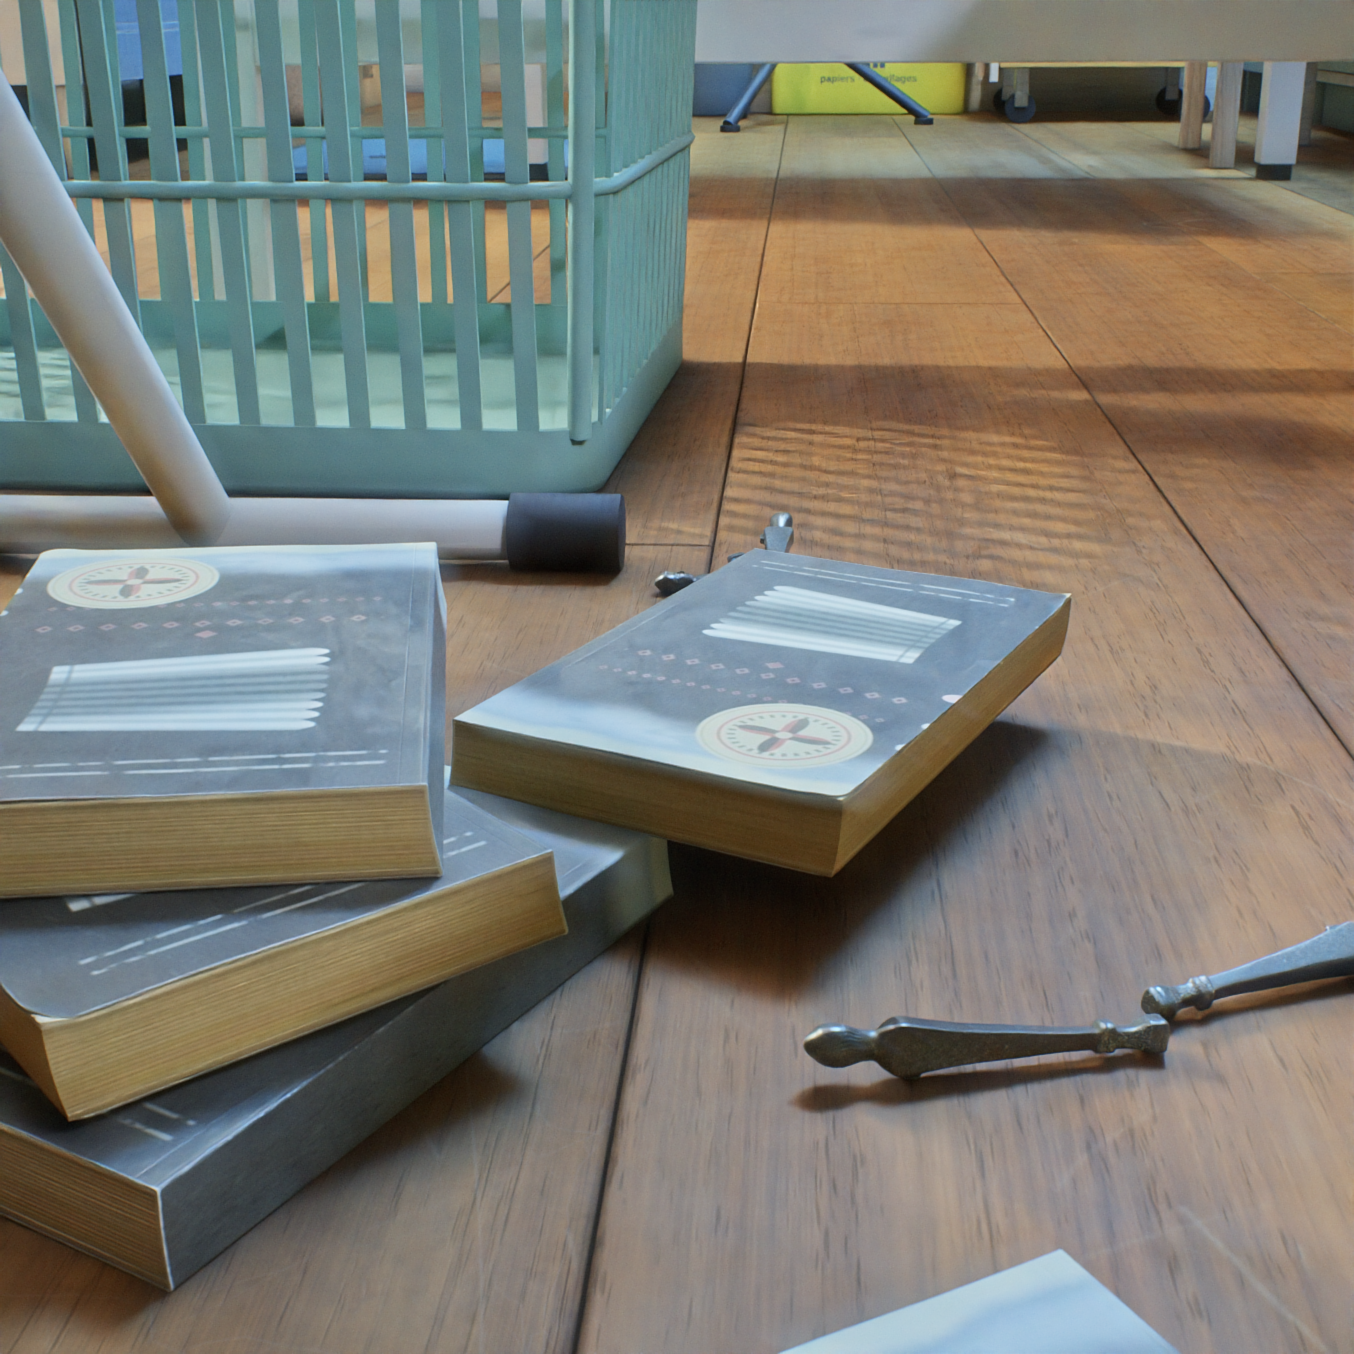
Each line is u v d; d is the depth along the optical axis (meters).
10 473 0.871
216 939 0.355
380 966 0.370
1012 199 2.129
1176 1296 0.327
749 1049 0.405
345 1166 0.365
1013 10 1.170
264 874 0.375
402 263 0.811
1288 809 0.523
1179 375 1.127
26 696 0.420
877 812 0.456
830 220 1.937
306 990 0.360
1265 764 0.553
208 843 0.372
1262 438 0.964
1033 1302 0.294
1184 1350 0.314
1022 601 0.571
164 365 1.157
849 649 0.531
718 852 0.498
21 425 0.862
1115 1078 0.393
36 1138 0.338
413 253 0.809
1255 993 0.426
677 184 1.065
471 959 0.384
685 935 0.454
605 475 0.866
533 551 0.734
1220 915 0.462
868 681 0.507
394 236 0.807
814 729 0.473
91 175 2.508
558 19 1.131
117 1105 0.339
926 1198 0.354
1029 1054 0.394
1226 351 1.202
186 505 0.716
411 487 0.850
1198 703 0.602
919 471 0.901
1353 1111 0.381
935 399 1.063
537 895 0.391
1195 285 1.481
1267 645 0.655
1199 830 0.510
